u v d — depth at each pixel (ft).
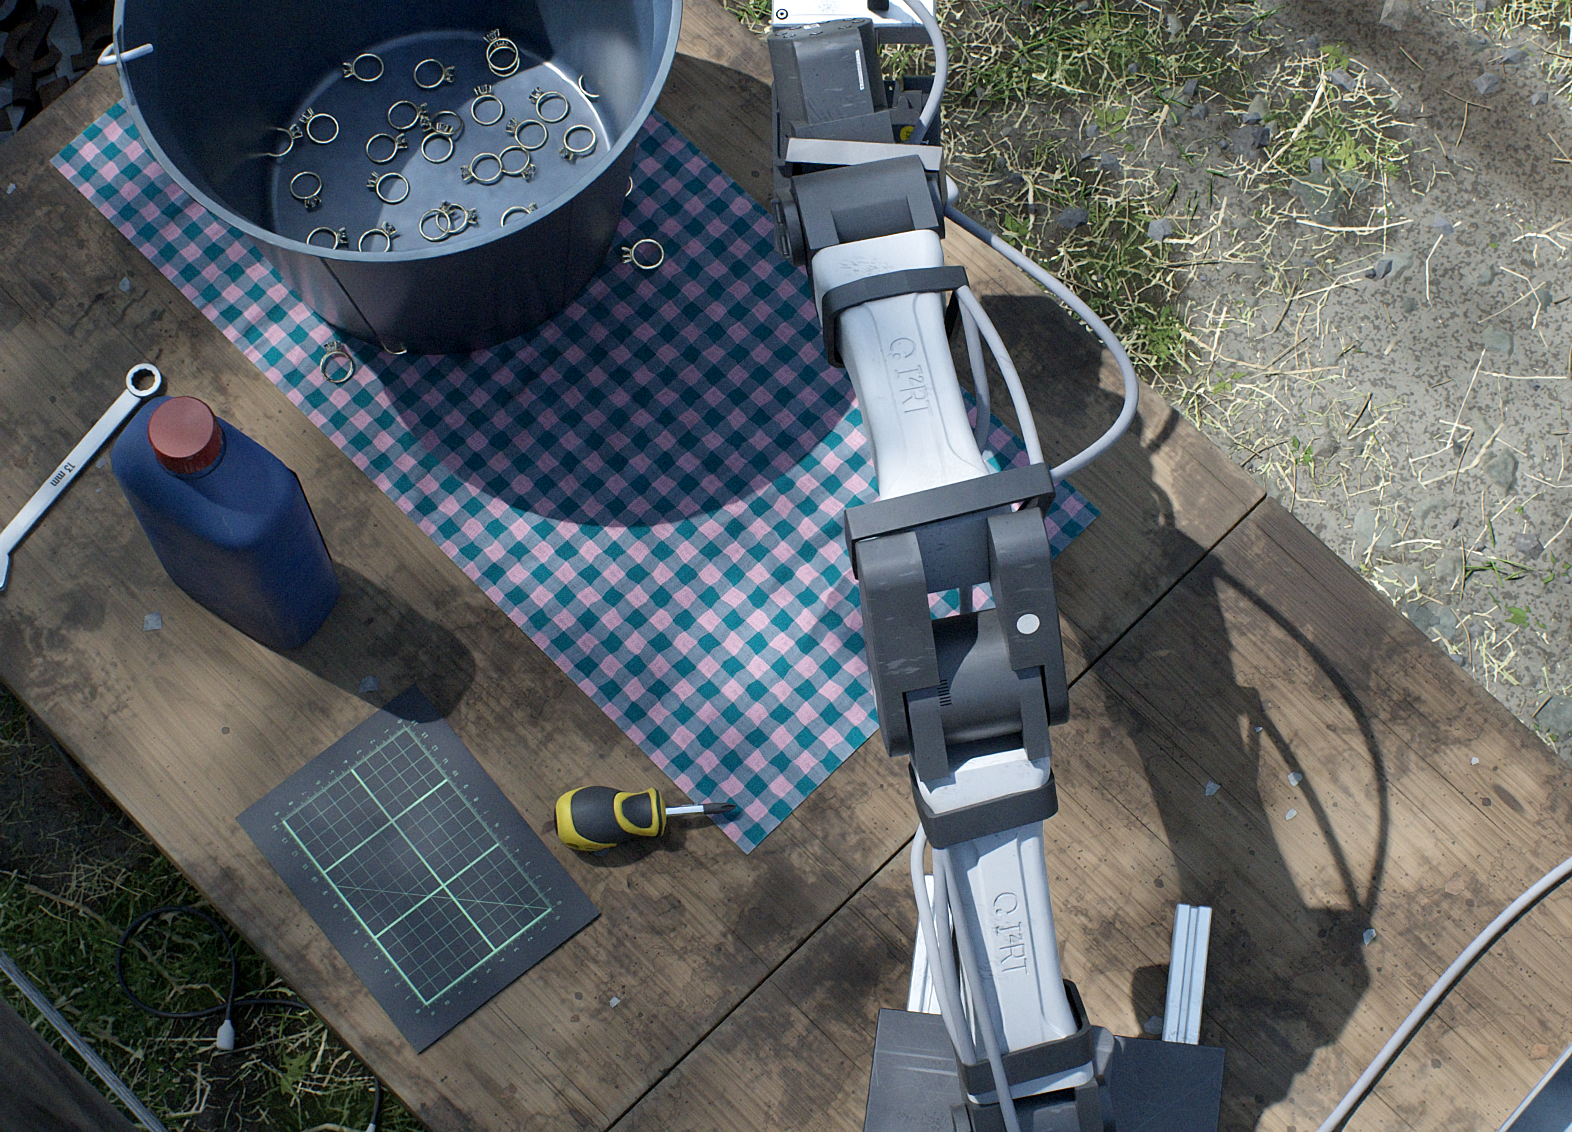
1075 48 10.524
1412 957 6.677
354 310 6.875
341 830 6.792
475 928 6.719
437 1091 6.618
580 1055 6.638
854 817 6.794
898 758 6.834
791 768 6.827
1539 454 10.040
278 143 7.291
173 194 7.286
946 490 5.569
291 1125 9.417
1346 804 6.786
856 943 6.706
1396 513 9.984
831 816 6.795
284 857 6.774
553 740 6.858
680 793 6.817
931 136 6.572
